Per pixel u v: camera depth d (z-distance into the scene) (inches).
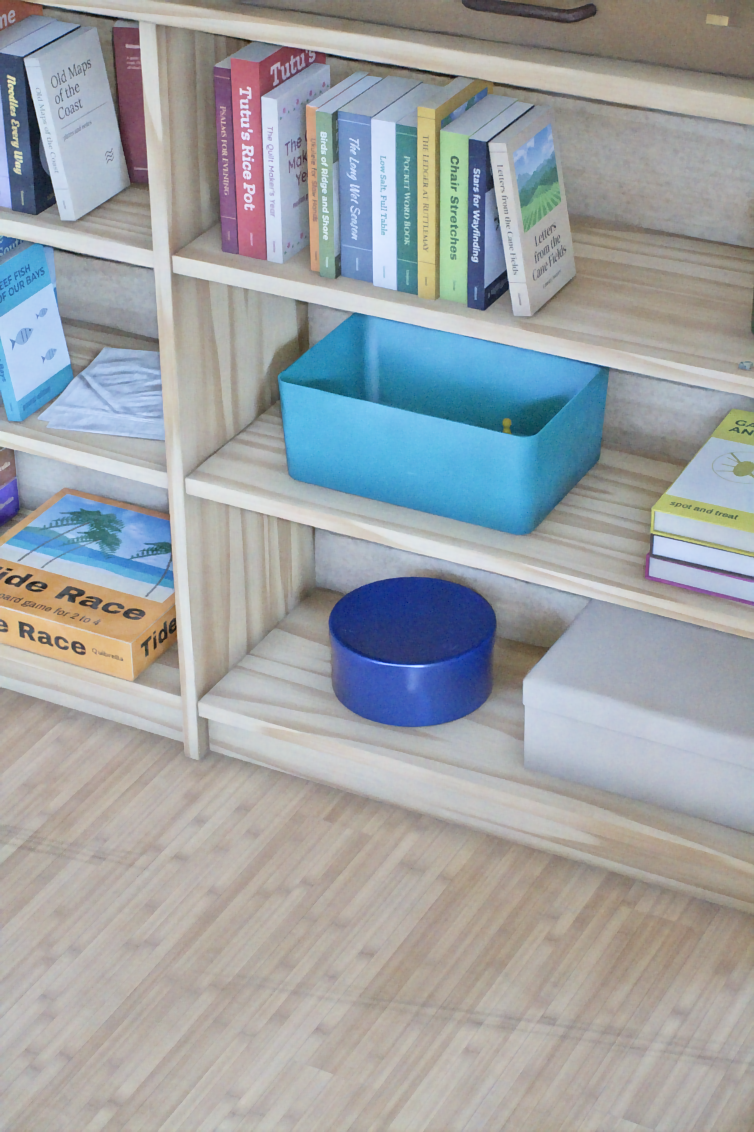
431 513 104.14
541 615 115.62
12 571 118.65
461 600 113.79
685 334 95.06
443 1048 97.94
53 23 105.27
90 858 108.46
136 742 115.82
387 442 103.26
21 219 105.13
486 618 112.47
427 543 102.58
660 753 104.51
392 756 109.20
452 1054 97.64
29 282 111.10
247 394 110.48
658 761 104.76
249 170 99.58
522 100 103.64
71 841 109.50
